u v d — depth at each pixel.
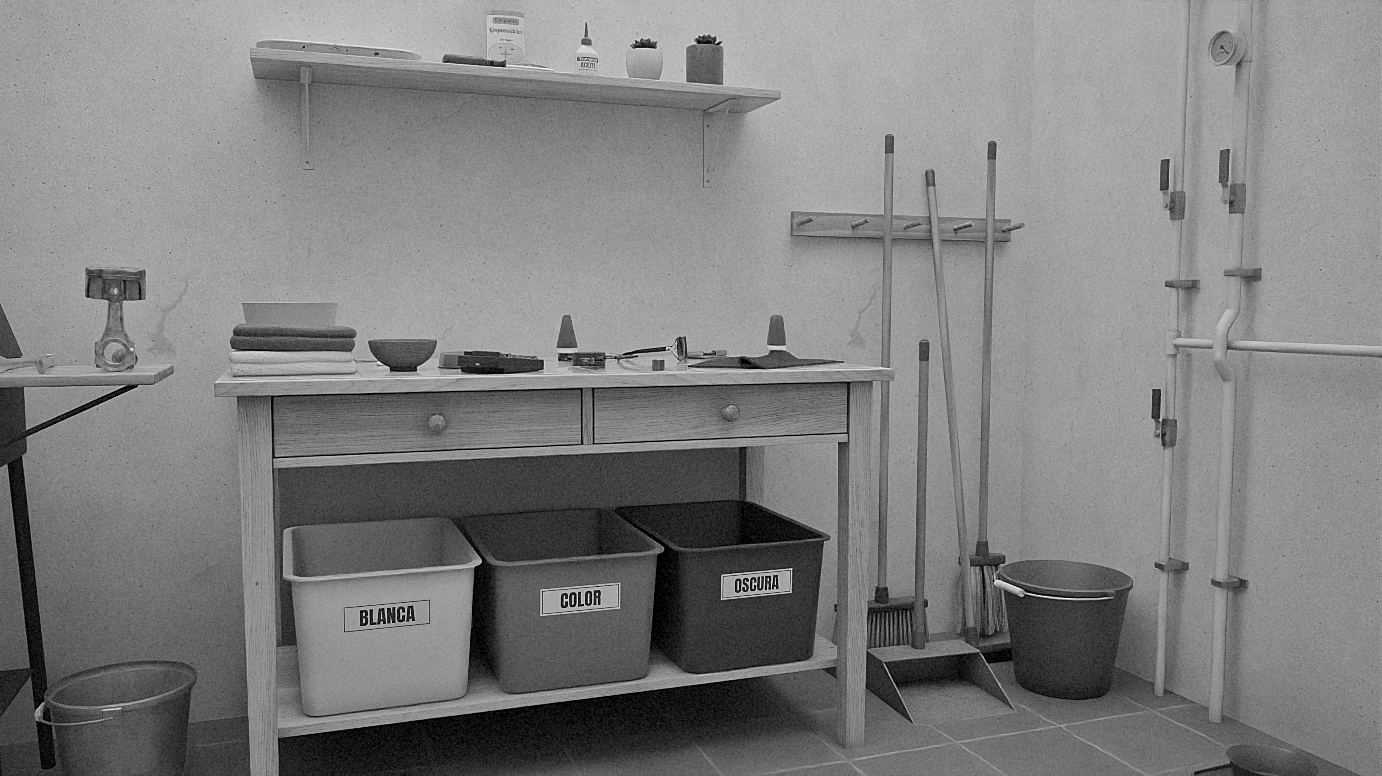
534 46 2.399
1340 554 2.047
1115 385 2.601
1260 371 2.208
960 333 2.845
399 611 1.863
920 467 2.444
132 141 2.135
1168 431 2.370
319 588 1.810
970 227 2.808
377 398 1.768
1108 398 2.624
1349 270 2.016
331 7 2.246
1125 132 2.550
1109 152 2.601
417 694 1.894
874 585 2.809
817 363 2.154
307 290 2.270
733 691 2.444
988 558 2.828
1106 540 2.642
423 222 2.343
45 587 2.139
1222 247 2.291
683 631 2.057
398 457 1.787
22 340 2.094
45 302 2.103
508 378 1.805
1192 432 2.380
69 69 2.089
